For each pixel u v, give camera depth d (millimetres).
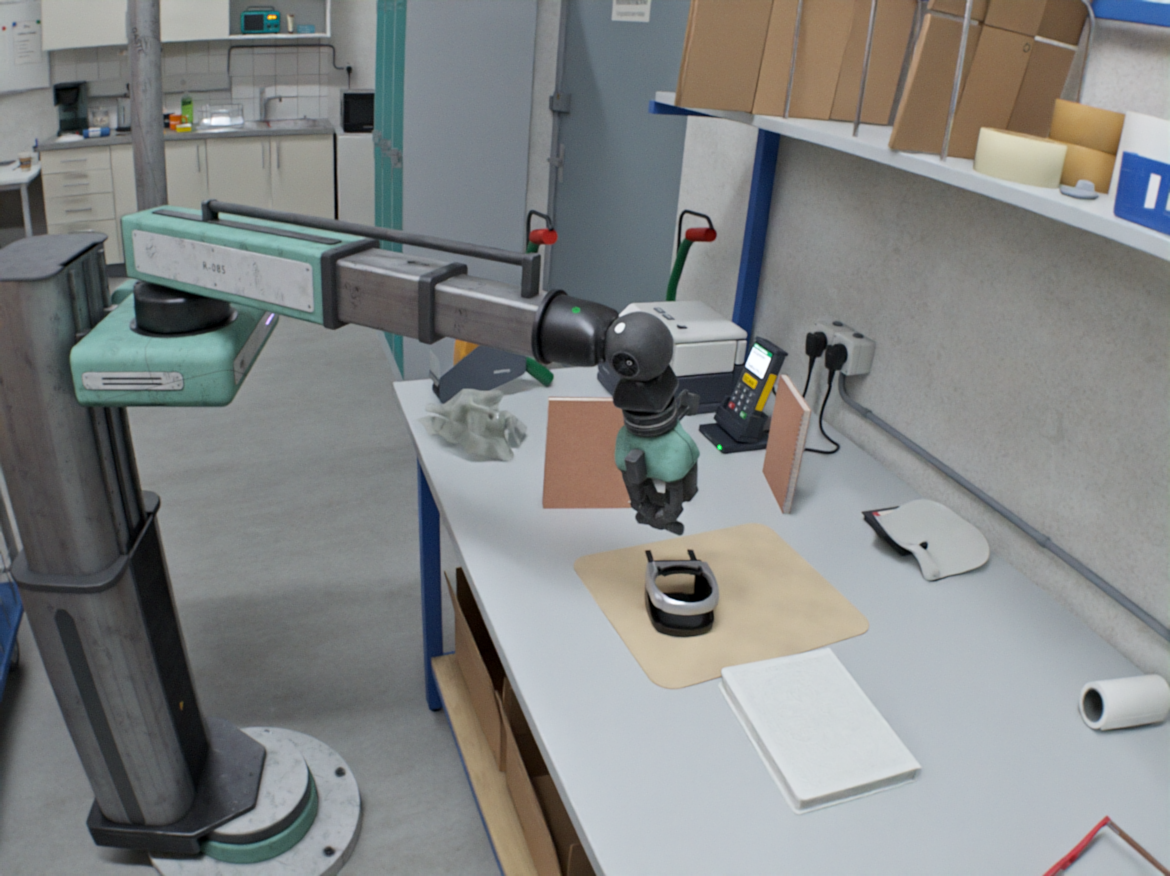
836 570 1201
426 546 1781
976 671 1012
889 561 1231
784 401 1349
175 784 1420
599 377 1735
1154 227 693
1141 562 1026
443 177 3191
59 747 1718
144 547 1328
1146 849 748
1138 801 809
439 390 1585
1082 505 1117
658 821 785
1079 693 976
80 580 1177
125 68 4810
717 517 1311
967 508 1337
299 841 1565
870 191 1482
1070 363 1117
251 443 3139
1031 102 1005
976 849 760
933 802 818
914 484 1455
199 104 5108
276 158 4955
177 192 4804
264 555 2510
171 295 1095
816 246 1654
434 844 1655
